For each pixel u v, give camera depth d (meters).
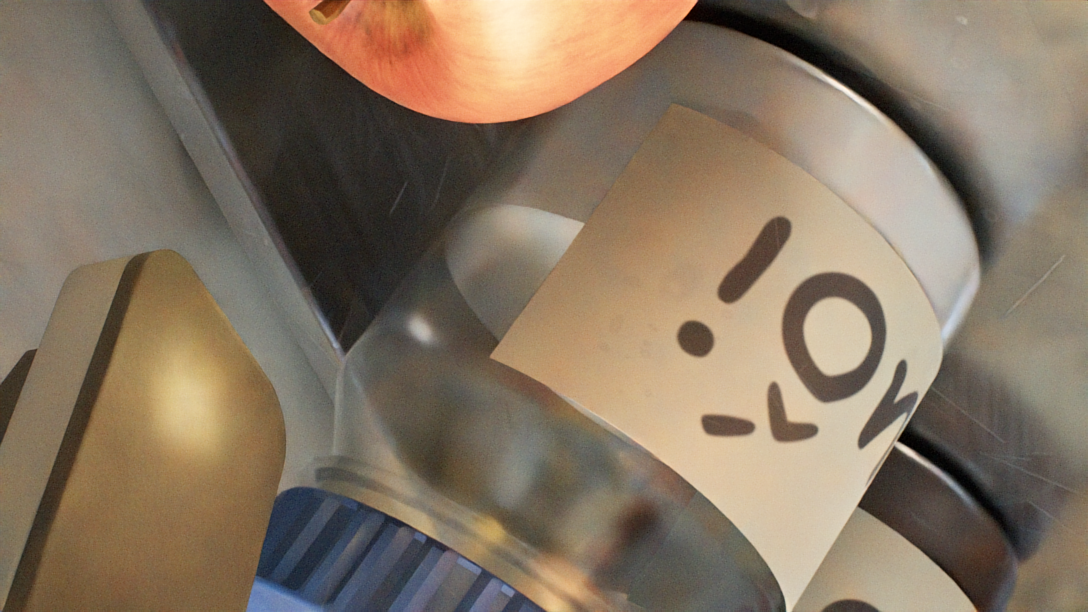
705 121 0.280
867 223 0.279
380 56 0.237
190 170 0.327
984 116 0.276
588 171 0.281
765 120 0.280
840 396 0.277
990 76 0.267
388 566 0.260
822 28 0.281
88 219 0.310
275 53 0.307
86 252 0.312
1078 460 0.345
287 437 0.387
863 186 0.280
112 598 0.128
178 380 0.140
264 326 0.364
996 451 0.360
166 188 0.323
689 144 0.278
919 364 0.291
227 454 0.145
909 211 0.283
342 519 0.267
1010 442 0.354
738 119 0.280
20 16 0.278
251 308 0.358
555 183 0.282
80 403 0.130
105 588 0.127
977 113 0.276
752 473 0.268
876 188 0.281
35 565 0.121
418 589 0.257
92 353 0.134
